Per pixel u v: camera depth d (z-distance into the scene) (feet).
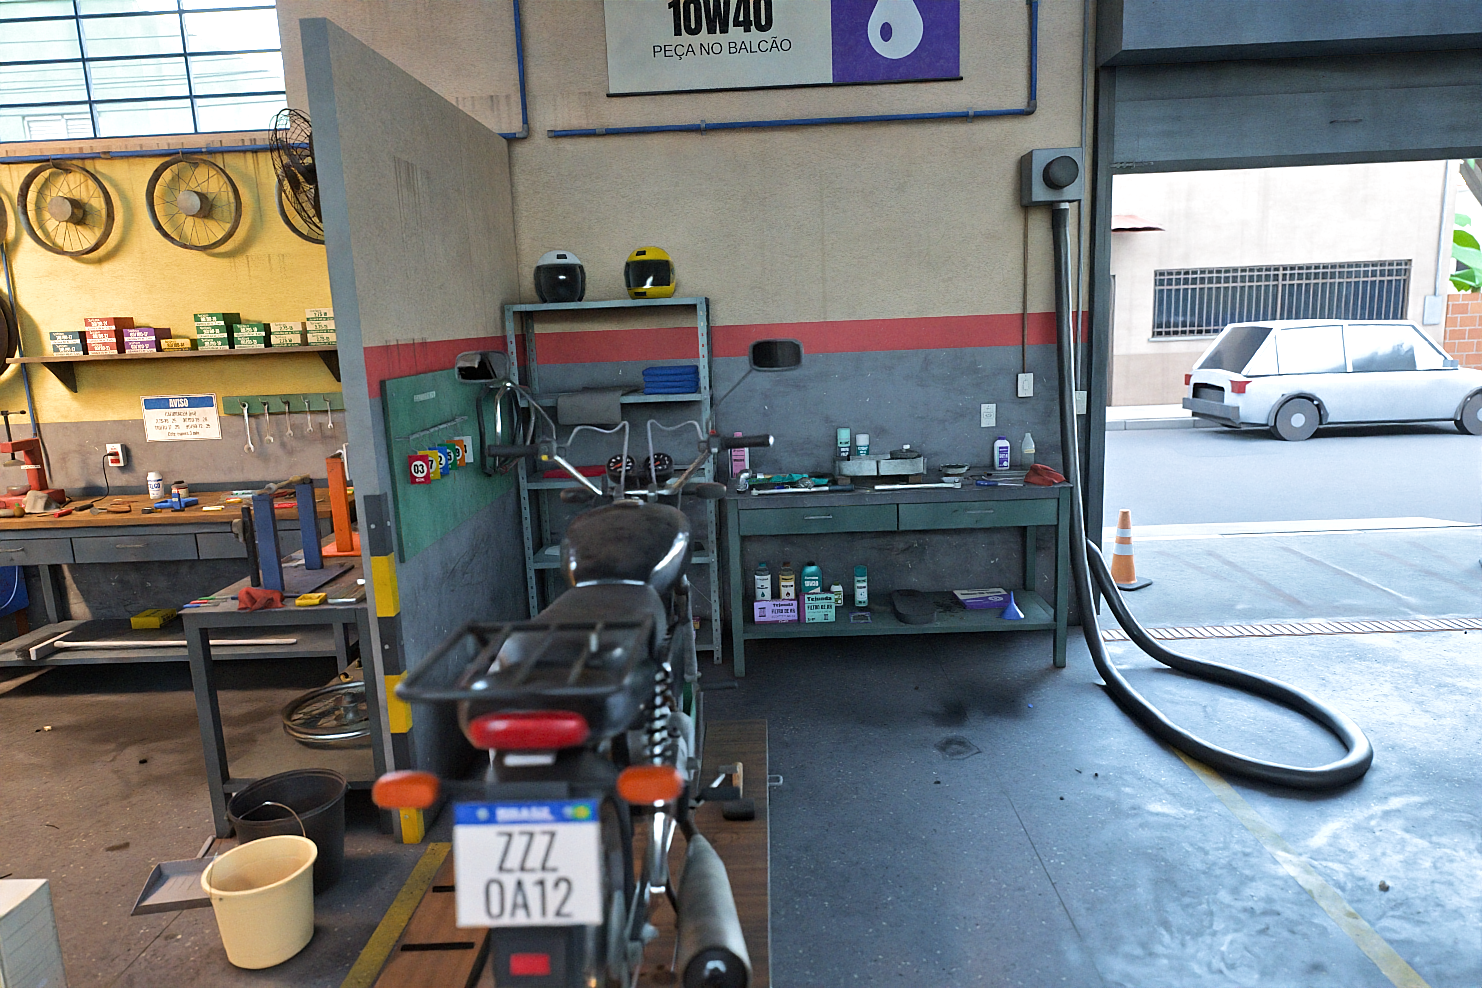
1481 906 8.724
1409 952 8.160
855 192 15.462
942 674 14.755
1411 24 13.748
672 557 7.182
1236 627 16.269
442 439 11.623
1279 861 9.539
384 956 8.657
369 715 10.488
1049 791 11.094
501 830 4.321
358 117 9.638
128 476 16.597
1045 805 10.789
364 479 9.798
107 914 9.468
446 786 4.399
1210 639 15.780
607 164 15.465
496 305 14.423
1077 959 8.244
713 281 15.771
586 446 16.326
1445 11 13.706
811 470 16.318
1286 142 15.009
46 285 16.018
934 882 9.432
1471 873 9.219
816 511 14.481
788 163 15.402
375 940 8.889
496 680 4.518
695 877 5.996
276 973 8.491
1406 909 8.725
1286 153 15.037
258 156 15.559
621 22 15.042
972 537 16.474
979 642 16.087
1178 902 8.963
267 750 11.524
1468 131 14.919
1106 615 17.195
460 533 12.355
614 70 15.176
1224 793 10.883
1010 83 15.106
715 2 14.959
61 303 16.069
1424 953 8.140
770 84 15.164
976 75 15.095
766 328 15.893
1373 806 10.484
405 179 10.868
